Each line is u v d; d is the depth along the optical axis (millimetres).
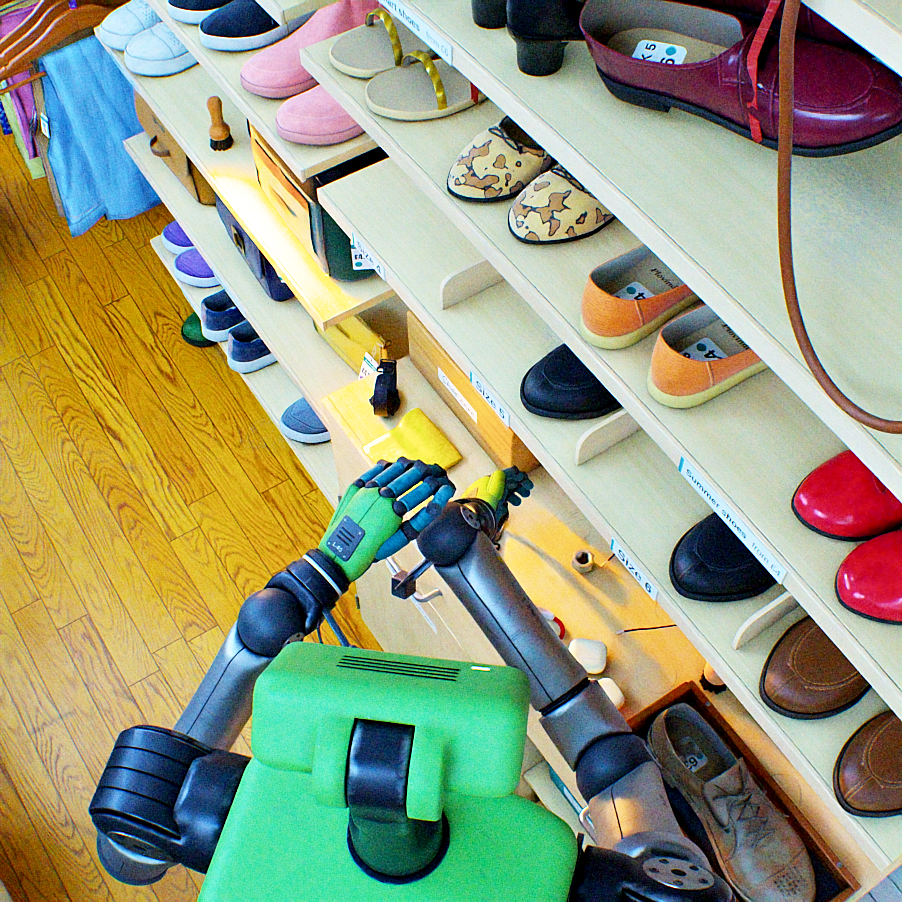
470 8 1052
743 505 988
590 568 1663
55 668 2452
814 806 1469
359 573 1287
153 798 987
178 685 2433
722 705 1553
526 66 987
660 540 1224
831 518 954
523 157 1183
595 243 1157
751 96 860
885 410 794
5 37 2368
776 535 971
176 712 2399
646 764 1265
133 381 2883
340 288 1823
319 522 2654
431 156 1229
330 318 1790
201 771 1001
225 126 1981
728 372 1029
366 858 893
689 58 927
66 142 2541
